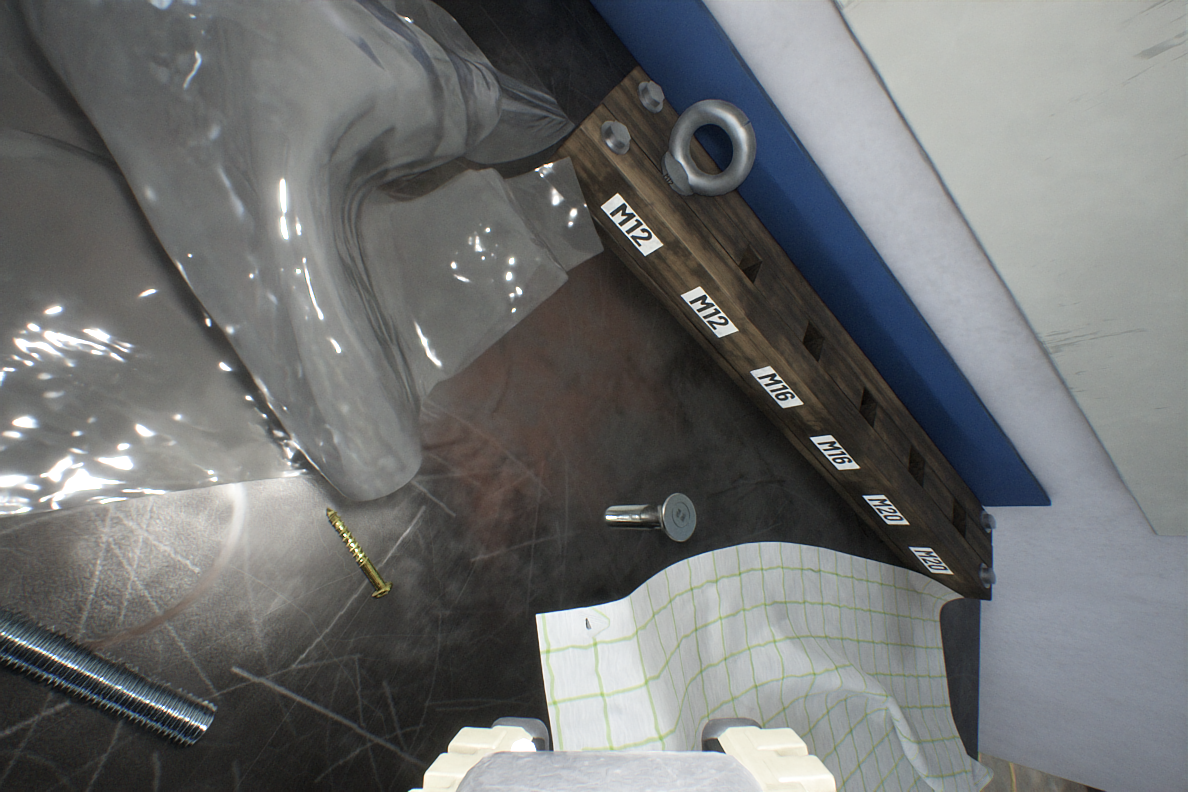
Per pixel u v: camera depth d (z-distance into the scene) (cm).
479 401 24.1
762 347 32.2
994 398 47.3
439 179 25.7
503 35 30.6
